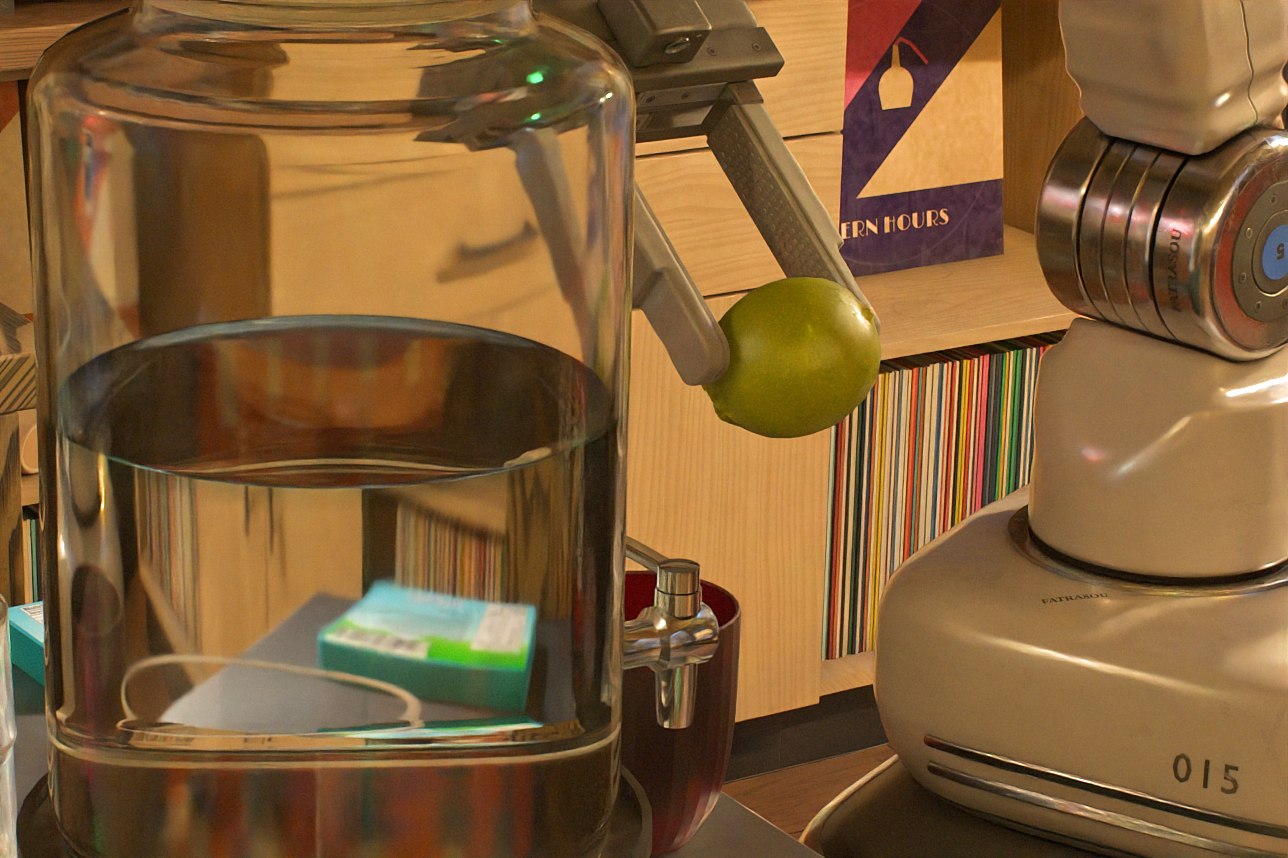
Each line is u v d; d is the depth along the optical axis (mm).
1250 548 1868
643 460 3410
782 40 3361
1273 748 1764
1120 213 1838
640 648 1086
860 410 3627
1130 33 1791
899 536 3704
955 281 3813
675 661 1092
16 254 3280
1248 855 1792
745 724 3667
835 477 3633
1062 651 1820
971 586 1874
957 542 1937
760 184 1424
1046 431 1902
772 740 3694
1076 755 1825
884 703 1904
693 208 3359
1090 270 1862
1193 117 1799
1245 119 1818
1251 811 1779
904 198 3835
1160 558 1862
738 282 3413
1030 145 3999
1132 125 1835
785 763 3713
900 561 3714
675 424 3420
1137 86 1807
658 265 1354
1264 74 1820
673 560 1097
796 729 3708
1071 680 1816
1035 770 1840
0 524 1701
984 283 3808
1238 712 1770
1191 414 1841
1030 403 3752
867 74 3779
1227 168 1806
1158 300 1833
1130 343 1882
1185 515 1854
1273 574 1883
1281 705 1761
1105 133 1861
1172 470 1847
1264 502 1866
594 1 1413
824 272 1399
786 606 3561
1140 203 1830
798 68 3381
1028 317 3683
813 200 1418
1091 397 1885
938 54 3826
